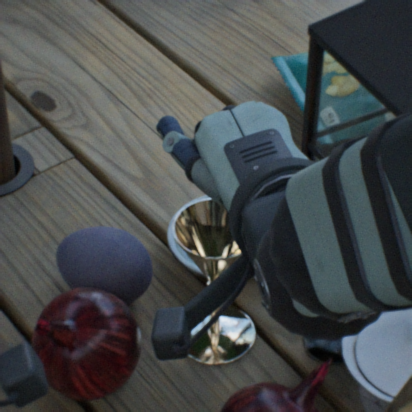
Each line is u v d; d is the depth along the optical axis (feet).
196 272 3.023
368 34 2.593
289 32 3.906
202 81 3.745
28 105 3.654
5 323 2.989
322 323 1.913
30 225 3.244
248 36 3.888
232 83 3.706
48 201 3.314
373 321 1.959
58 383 2.713
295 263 1.688
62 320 2.683
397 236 1.316
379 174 1.321
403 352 2.583
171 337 2.100
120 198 3.377
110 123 3.563
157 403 2.811
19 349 1.904
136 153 3.465
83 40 3.870
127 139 3.510
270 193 2.123
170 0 4.039
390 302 1.426
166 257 3.159
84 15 3.974
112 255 2.902
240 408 2.517
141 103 3.633
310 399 2.532
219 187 2.306
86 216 3.271
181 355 2.120
